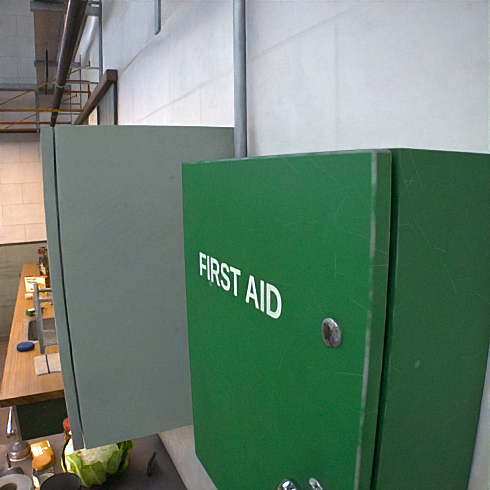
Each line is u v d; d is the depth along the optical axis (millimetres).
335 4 463
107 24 1904
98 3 1888
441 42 344
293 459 349
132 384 676
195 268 534
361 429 267
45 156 575
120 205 632
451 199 274
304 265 314
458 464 330
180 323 702
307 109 535
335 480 295
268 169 350
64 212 596
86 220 612
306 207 306
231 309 442
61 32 4168
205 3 808
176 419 721
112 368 658
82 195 604
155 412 701
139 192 643
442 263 278
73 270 612
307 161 300
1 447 1367
